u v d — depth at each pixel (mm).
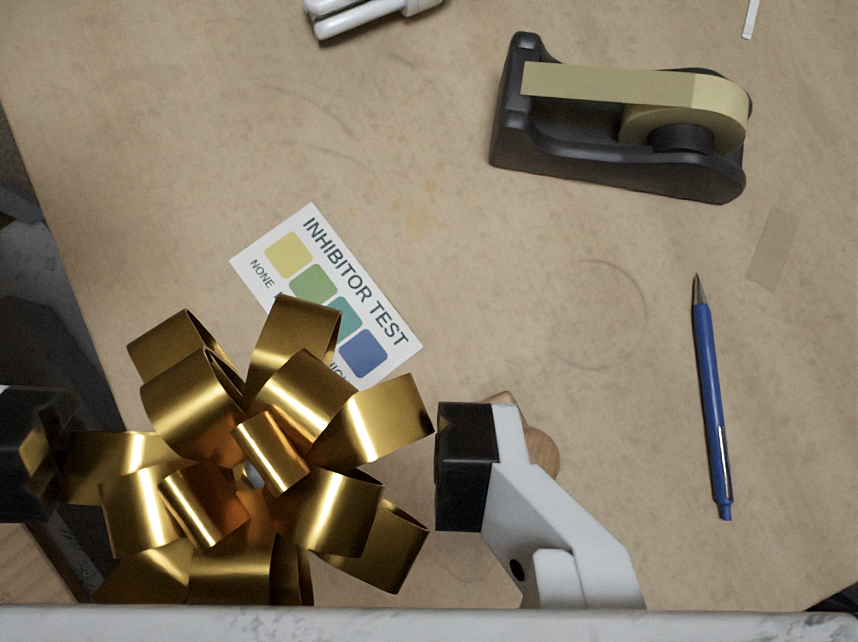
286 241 363
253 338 355
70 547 463
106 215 363
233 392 110
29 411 103
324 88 380
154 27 382
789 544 349
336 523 98
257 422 95
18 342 837
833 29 401
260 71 381
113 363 349
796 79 394
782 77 394
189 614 67
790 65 396
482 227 371
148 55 379
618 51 392
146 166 368
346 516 99
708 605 342
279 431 98
